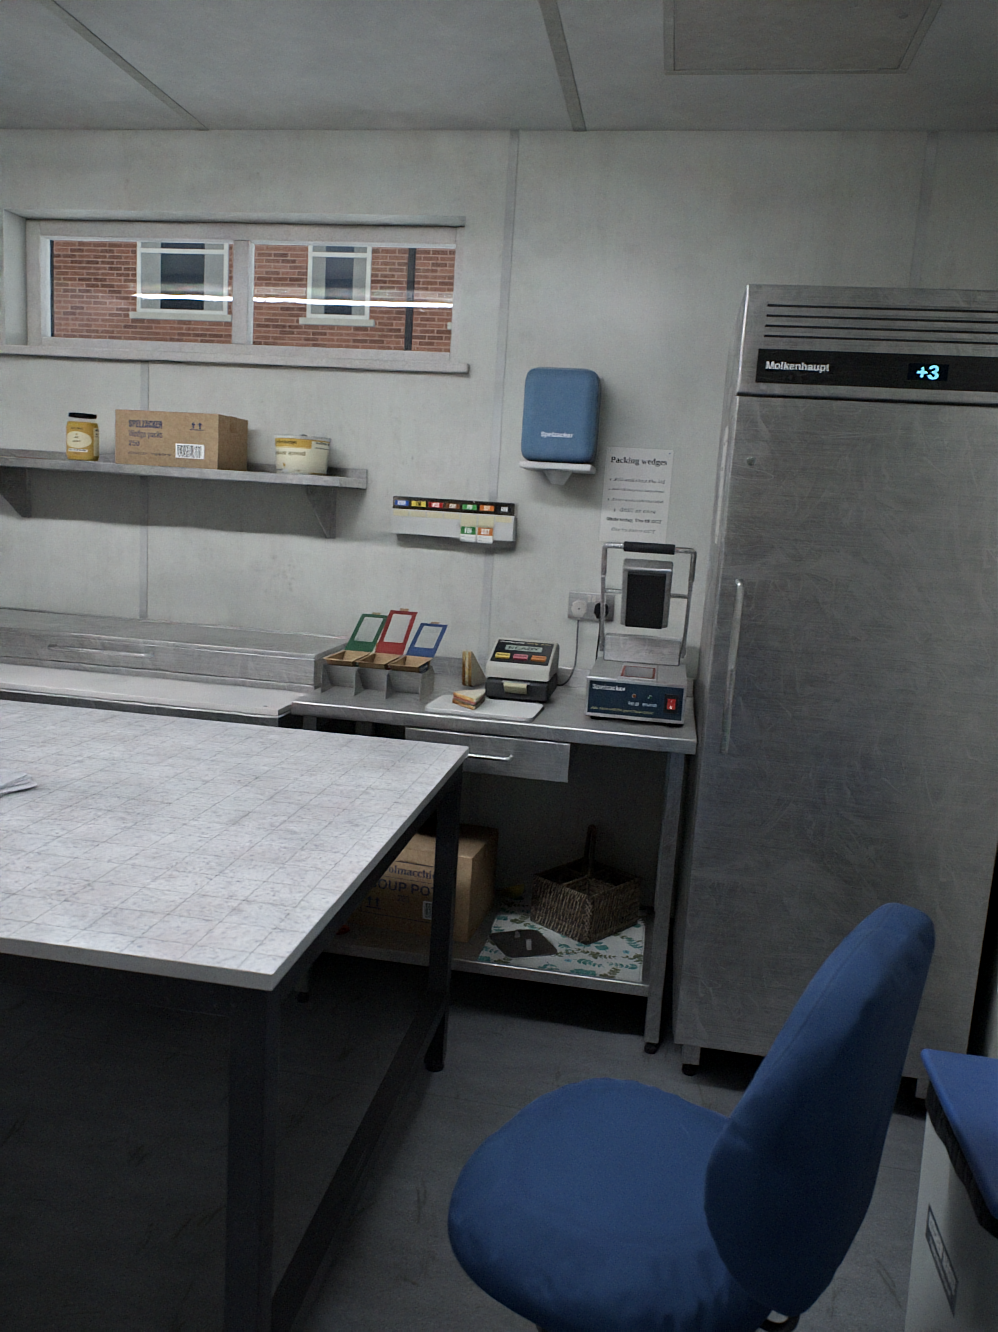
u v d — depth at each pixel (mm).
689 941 2528
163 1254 1950
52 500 3551
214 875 1592
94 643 3109
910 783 2378
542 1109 1556
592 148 3072
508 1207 1342
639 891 3137
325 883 1588
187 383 3403
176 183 3308
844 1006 1083
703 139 3015
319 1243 1696
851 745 2389
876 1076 1132
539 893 3096
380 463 3330
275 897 1520
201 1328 1784
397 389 3284
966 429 2243
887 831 2404
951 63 2481
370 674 2911
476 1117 2449
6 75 2923
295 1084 2539
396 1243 2018
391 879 2983
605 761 3350
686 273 3080
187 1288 1871
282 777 2164
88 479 3516
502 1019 2925
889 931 1219
